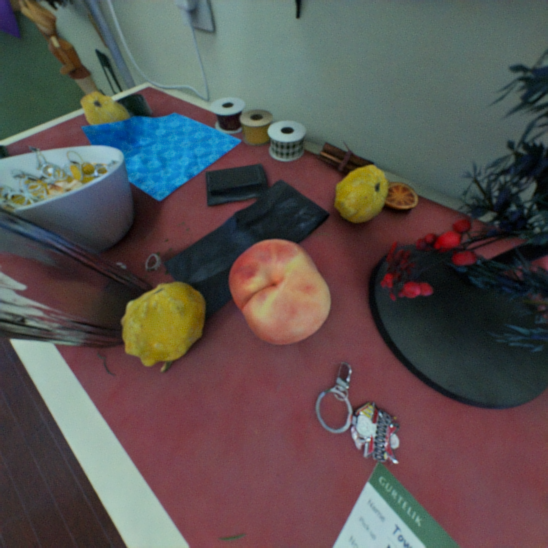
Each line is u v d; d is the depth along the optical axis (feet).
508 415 0.493
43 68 2.120
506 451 0.460
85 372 0.557
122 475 0.452
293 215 0.799
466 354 0.522
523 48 0.558
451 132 0.775
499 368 0.508
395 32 0.680
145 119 1.153
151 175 0.979
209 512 0.421
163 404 0.517
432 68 0.687
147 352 0.417
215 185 0.871
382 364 0.554
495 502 0.421
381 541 0.397
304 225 0.779
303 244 0.763
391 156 0.970
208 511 0.422
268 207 0.831
